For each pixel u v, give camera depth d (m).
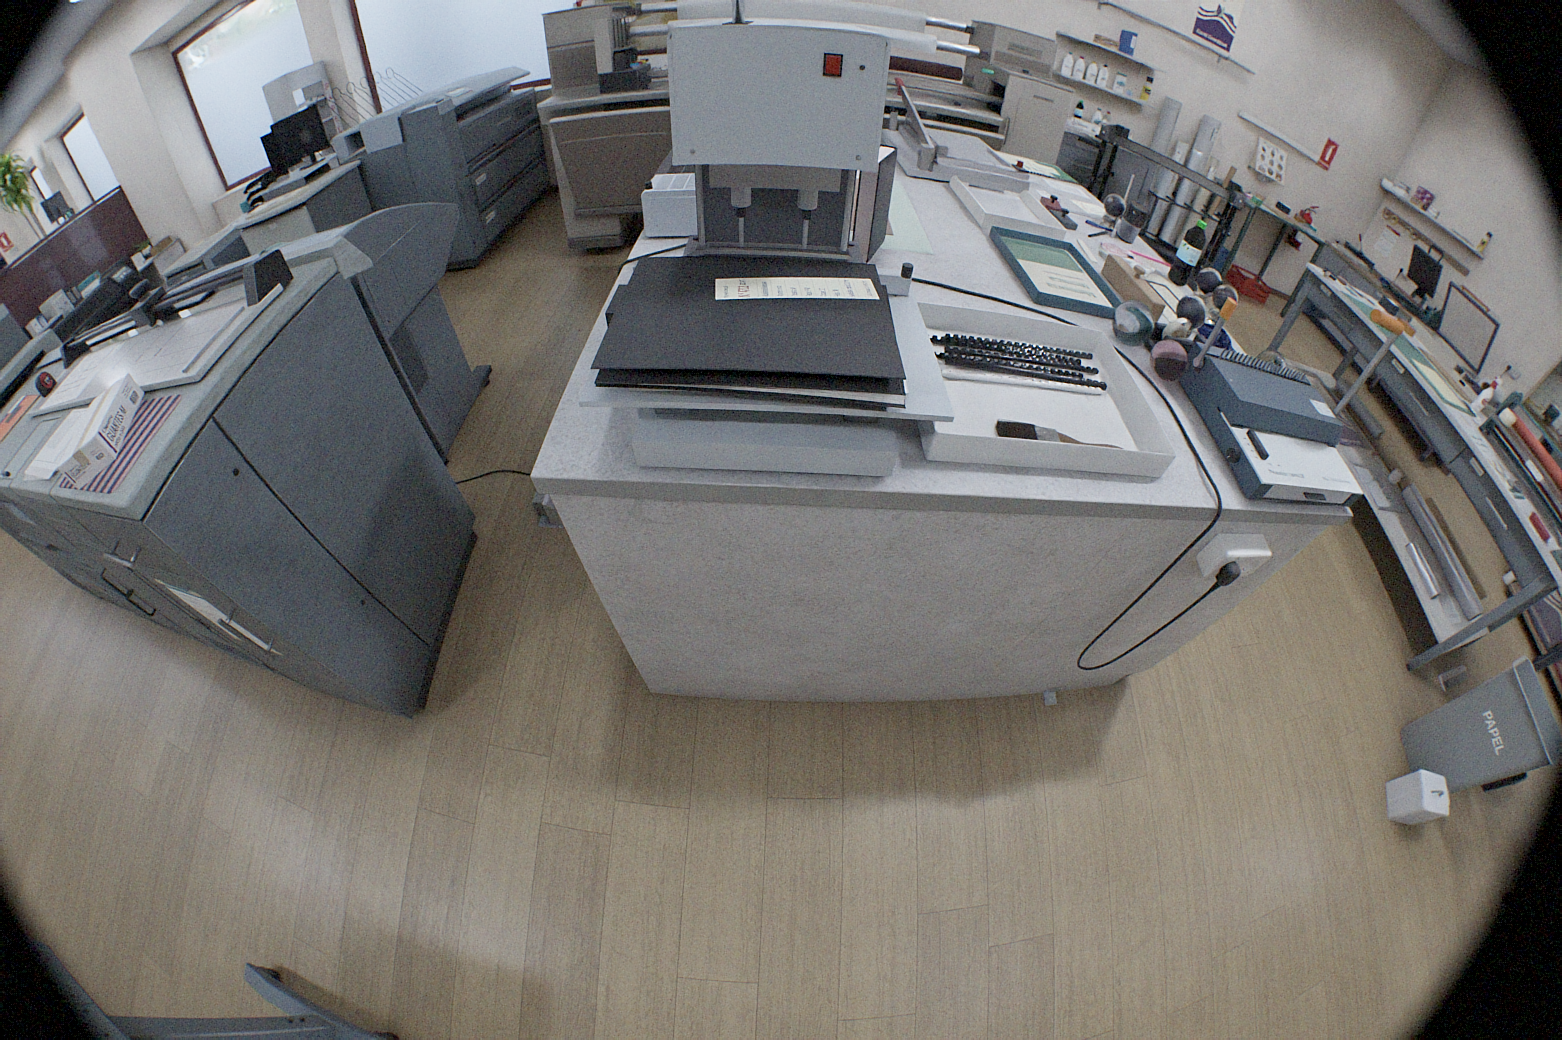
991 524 0.671
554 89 2.145
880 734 1.269
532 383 2.102
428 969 0.800
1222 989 0.656
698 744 1.254
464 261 2.748
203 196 2.874
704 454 0.598
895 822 1.122
